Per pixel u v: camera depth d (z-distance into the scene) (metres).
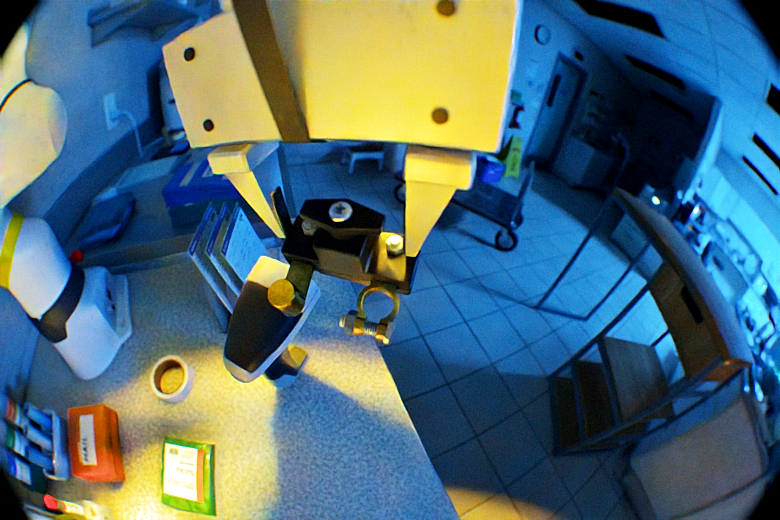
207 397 0.266
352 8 0.052
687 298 0.658
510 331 1.517
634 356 0.882
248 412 0.269
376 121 0.079
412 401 1.134
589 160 3.677
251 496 0.195
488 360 1.349
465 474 0.896
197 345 0.313
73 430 0.121
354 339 0.376
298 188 2.330
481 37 0.052
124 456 0.162
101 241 0.341
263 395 0.290
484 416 1.110
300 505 0.203
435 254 1.935
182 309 0.347
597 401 0.932
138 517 0.112
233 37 0.059
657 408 0.510
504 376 1.284
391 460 0.260
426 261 1.862
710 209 2.859
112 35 0.289
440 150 0.092
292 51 0.064
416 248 0.136
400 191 2.332
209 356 0.307
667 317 0.600
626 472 0.797
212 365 0.299
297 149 2.586
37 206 0.202
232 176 0.116
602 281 2.098
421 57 0.061
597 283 2.056
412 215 0.117
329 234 0.134
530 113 3.286
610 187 4.265
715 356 0.338
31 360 0.146
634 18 1.061
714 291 0.518
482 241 2.169
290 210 0.513
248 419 0.262
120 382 0.229
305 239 0.155
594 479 0.824
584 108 3.515
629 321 1.746
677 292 0.572
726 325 0.372
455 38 0.054
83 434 0.128
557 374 1.227
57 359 0.188
